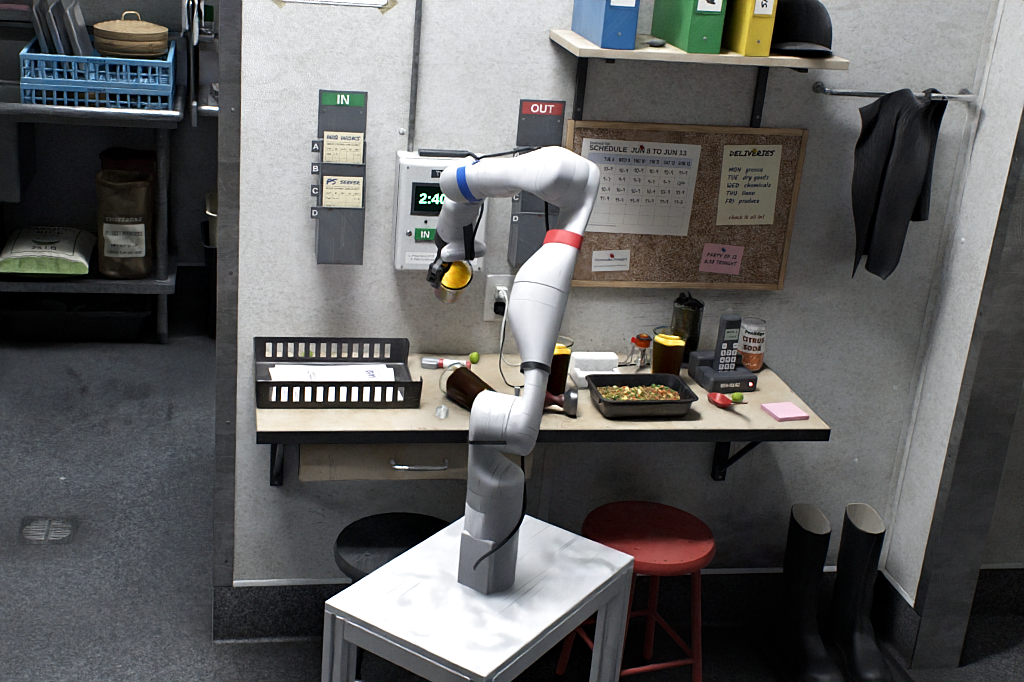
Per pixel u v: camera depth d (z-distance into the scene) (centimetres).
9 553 359.0
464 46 288.1
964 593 335.2
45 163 528.0
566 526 335.0
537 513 332.2
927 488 334.0
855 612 337.6
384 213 298.0
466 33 287.2
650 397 290.4
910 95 302.6
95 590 345.1
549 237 219.4
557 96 295.7
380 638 207.7
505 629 209.0
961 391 318.7
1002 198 303.3
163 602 342.1
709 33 270.0
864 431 340.9
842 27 301.9
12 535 367.9
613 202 305.5
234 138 285.9
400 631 206.2
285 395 280.4
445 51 287.8
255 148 287.8
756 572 349.8
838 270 323.4
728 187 309.2
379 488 321.9
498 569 217.7
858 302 327.4
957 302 321.5
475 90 291.9
